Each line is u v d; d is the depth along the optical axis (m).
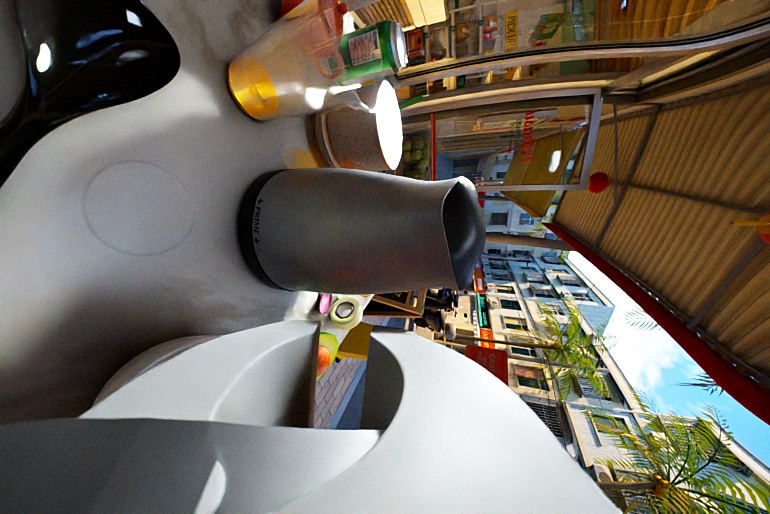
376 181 0.175
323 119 0.260
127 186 0.118
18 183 0.072
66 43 0.076
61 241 0.090
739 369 0.774
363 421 0.071
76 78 0.083
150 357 0.099
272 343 0.051
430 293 4.402
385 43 0.252
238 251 0.199
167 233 0.143
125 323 0.121
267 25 0.197
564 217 3.045
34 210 0.079
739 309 0.837
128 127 0.114
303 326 0.076
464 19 2.642
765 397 0.670
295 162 0.260
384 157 0.274
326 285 0.195
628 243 1.773
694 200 1.165
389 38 0.250
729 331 0.849
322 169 0.196
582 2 2.078
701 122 1.147
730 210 0.936
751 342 0.761
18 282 0.074
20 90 0.066
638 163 1.757
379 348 0.063
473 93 2.049
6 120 0.064
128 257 0.122
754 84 0.884
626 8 1.560
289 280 0.201
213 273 0.177
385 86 0.260
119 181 0.114
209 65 0.154
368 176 0.181
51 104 0.074
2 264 0.070
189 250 0.158
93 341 0.105
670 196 1.394
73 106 0.082
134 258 0.125
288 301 0.267
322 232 0.167
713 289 0.980
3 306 0.070
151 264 0.135
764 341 0.731
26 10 0.066
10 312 0.072
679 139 1.334
